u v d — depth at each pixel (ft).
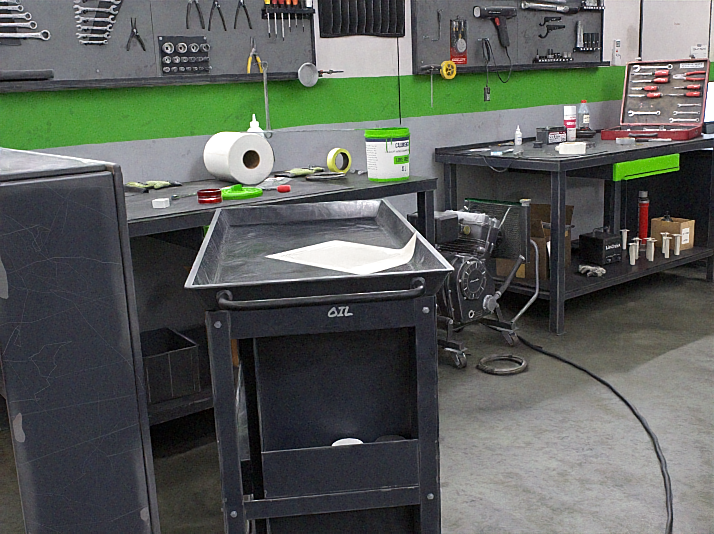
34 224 0.740
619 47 17.121
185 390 9.306
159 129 11.290
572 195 17.029
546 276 13.762
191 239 9.115
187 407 9.102
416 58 13.763
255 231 6.821
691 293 14.987
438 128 14.455
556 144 14.785
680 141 14.324
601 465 8.665
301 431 5.071
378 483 4.891
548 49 15.694
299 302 4.284
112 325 0.799
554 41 15.869
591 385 10.857
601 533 7.402
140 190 10.348
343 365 5.006
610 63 17.146
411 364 4.941
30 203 0.735
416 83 13.991
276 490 4.833
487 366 11.725
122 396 0.817
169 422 10.259
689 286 15.463
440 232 11.664
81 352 0.784
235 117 11.978
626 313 13.948
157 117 11.247
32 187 0.734
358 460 4.846
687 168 16.471
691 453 8.844
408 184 10.488
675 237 15.070
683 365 11.431
